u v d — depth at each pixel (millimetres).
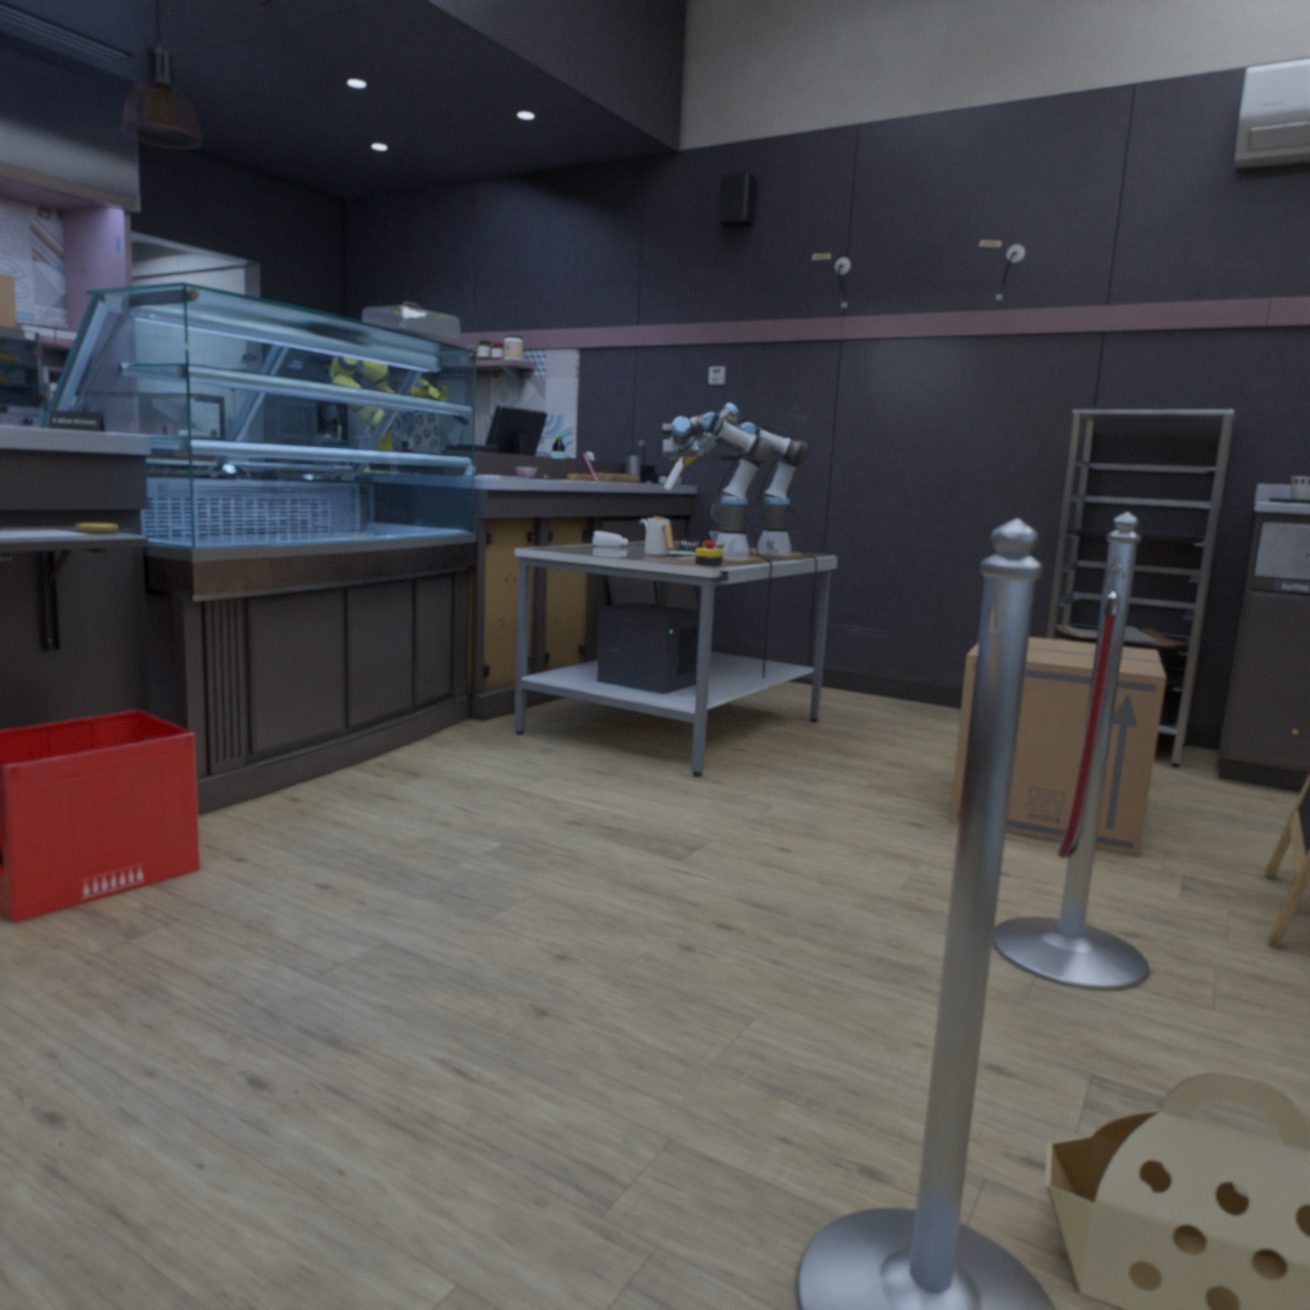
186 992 1805
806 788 3193
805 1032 1773
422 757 3327
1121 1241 1202
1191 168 3750
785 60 4518
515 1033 1725
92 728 2375
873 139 4356
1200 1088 1211
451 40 3730
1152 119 3796
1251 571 3372
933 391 4359
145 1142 1408
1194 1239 1317
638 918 2196
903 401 4434
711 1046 1714
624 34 4352
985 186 4140
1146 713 2666
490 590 3877
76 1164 1358
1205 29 3672
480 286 5605
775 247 4657
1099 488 4059
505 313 5537
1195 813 3132
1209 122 3702
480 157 5118
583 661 4510
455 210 5629
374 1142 1431
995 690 1024
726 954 2050
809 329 4603
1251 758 3426
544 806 2900
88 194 4218
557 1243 1260
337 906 2183
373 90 4269
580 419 5363
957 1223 1143
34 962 1883
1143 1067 1715
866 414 4531
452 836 2629
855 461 4586
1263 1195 1167
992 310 4188
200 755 2689
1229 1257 1158
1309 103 3377
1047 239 4042
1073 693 2738
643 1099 1560
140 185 4979
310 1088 1546
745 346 4801
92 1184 1322
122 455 2525
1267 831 2992
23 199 4494
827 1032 1776
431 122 4631
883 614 4610
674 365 5019
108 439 2467
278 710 2907
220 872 2331
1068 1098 1616
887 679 4627
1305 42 3523
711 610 3163
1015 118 4047
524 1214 1306
